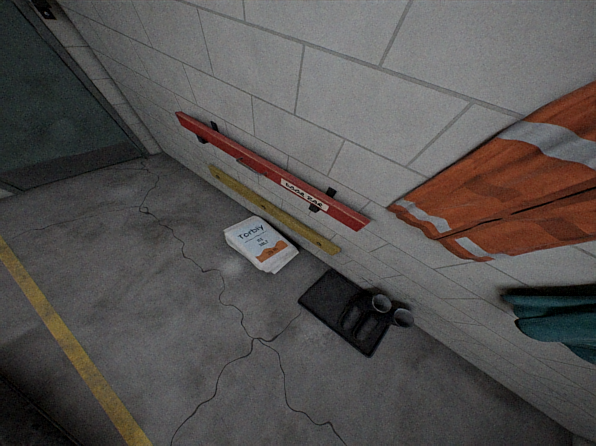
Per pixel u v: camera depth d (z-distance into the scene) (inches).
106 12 32.12
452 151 16.40
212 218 63.52
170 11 23.76
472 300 29.45
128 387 36.92
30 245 50.26
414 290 38.10
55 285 45.55
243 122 31.50
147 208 62.33
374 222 29.96
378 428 38.34
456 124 14.89
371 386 42.28
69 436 32.15
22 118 48.49
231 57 23.27
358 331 46.44
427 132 16.49
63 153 59.05
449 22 11.53
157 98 45.09
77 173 65.48
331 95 19.22
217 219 63.56
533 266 19.55
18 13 38.19
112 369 38.14
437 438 38.66
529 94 11.69
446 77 13.33
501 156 12.13
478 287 26.59
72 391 35.59
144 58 35.53
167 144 69.04
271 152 32.97
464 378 45.71
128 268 50.20
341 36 15.21
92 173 68.03
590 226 11.03
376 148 20.49
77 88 50.98
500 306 26.71
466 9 10.84
